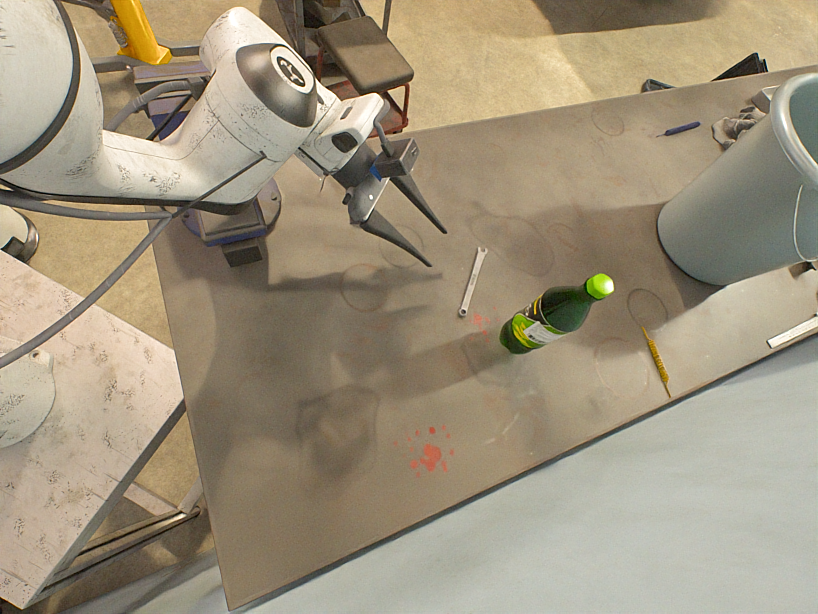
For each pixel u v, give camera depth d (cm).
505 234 70.8
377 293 62.3
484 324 63.6
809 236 55.9
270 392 54.2
